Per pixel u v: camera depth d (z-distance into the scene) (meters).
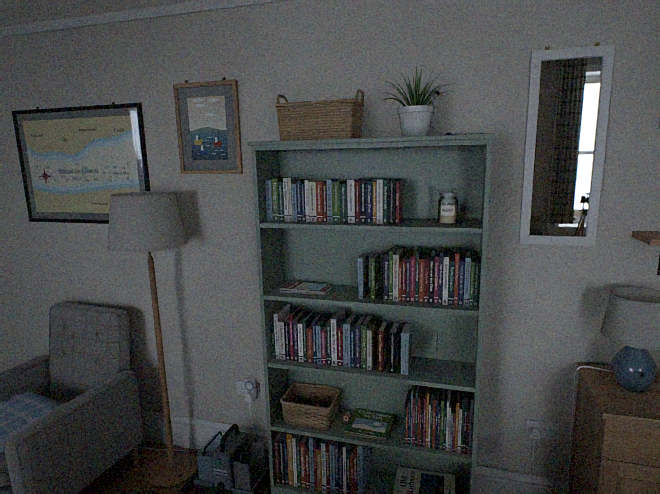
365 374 2.032
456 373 2.023
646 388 1.757
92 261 2.719
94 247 2.692
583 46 1.780
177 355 2.677
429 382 1.949
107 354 2.514
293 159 2.179
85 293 2.786
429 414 2.011
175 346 2.667
